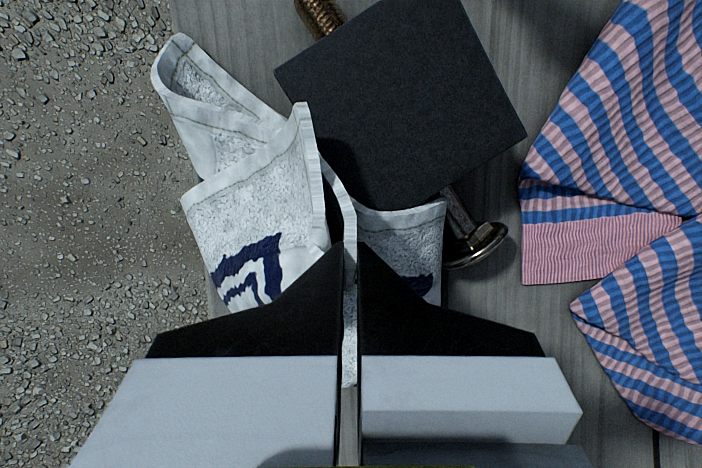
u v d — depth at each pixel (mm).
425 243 196
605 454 287
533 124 236
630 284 243
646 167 239
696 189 245
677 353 265
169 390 71
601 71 214
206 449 63
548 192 242
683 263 239
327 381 73
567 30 227
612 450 287
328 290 103
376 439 74
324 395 71
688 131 237
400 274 203
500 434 74
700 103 234
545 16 225
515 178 242
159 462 62
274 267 163
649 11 208
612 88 216
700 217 239
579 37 228
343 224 159
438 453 73
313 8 197
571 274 254
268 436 65
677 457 289
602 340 265
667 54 223
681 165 240
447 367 76
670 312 258
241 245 185
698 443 283
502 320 261
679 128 236
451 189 215
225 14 211
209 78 212
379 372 75
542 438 74
